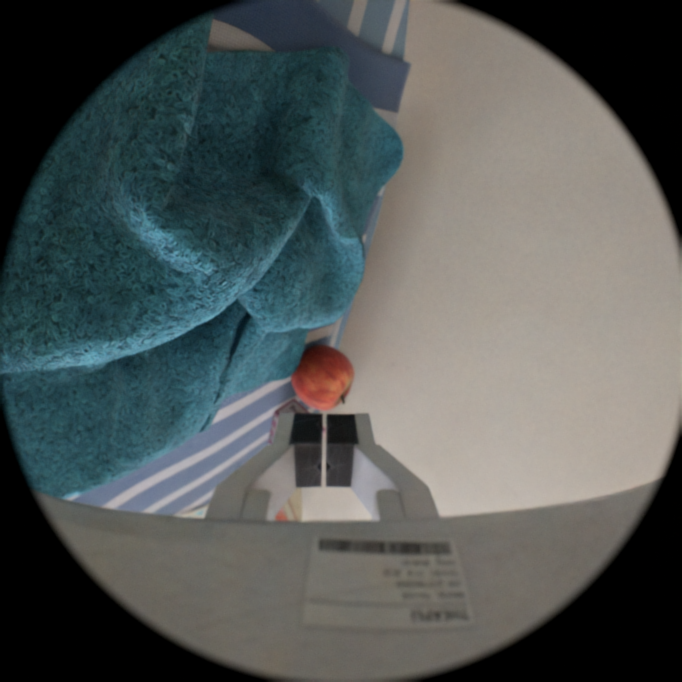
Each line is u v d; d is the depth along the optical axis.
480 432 0.333
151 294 0.110
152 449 0.160
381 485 0.078
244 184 0.141
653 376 0.206
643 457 0.226
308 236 0.183
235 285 0.124
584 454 0.264
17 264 0.083
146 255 0.106
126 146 0.082
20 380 0.113
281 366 0.287
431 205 0.280
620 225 0.192
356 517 0.583
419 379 0.362
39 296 0.089
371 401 0.432
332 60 0.129
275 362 0.280
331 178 0.148
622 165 0.176
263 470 0.075
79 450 0.142
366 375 0.419
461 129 0.238
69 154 0.086
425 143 0.261
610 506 0.056
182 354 0.163
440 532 0.053
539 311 0.251
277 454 0.082
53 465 0.132
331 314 0.222
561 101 0.185
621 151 0.172
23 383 0.115
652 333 0.199
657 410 0.209
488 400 0.313
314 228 0.188
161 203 0.088
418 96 0.248
